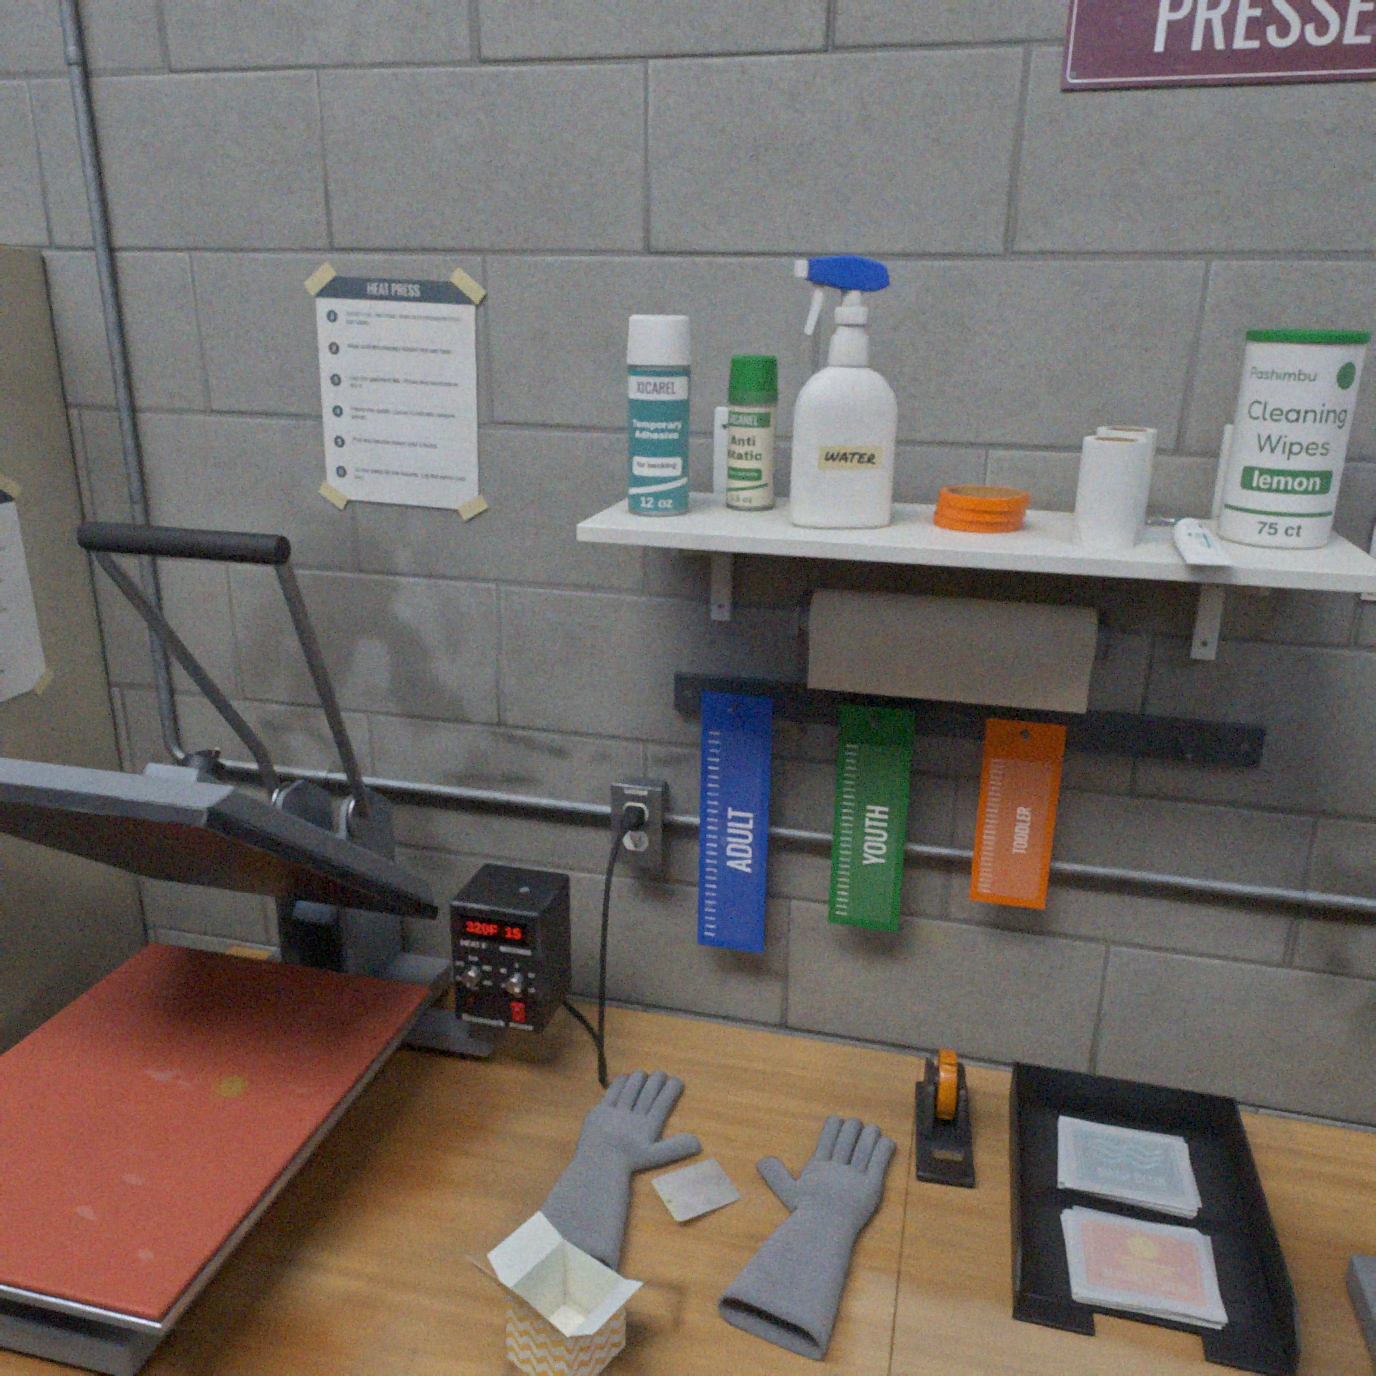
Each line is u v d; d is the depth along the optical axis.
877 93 1.234
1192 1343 1.132
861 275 1.122
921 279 1.279
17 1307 1.095
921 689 1.300
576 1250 1.129
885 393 1.150
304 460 1.534
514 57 1.314
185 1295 1.010
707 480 1.406
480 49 1.321
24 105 1.481
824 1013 1.589
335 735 1.411
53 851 1.644
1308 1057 1.437
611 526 1.180
